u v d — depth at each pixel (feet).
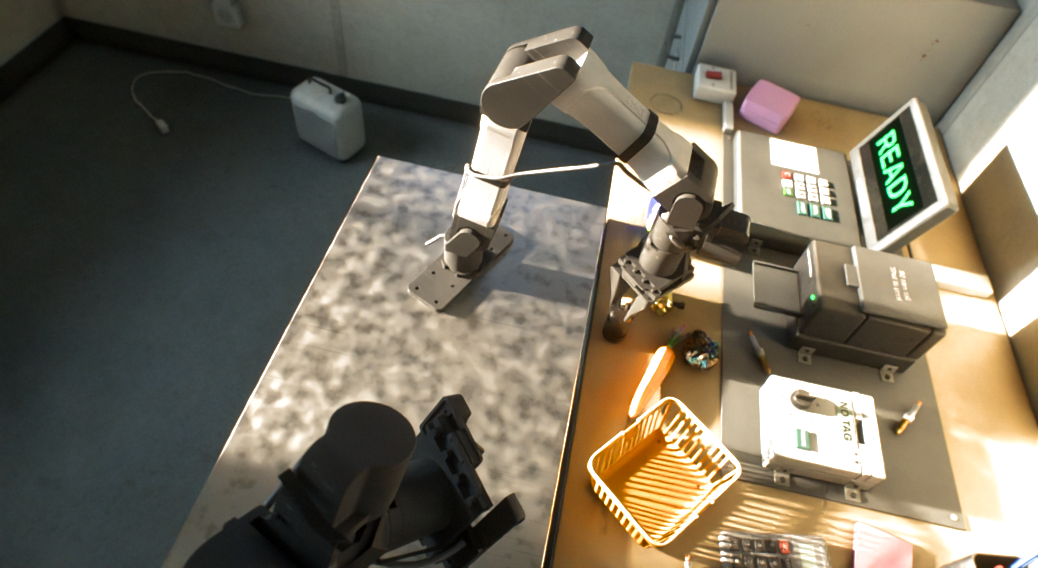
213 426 5.334
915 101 4.068
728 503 2.978
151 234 6.443
